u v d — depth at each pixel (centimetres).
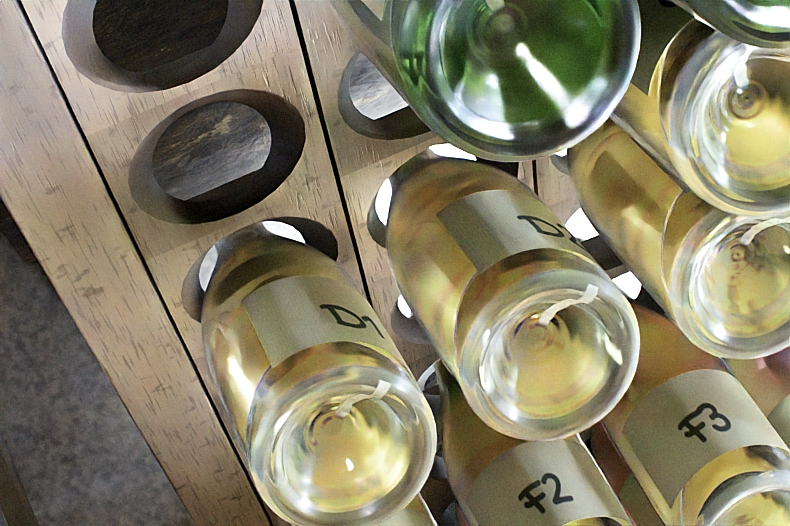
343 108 97.8
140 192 97.4
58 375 201.2
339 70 94.1
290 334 96.4
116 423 200.3
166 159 185.6
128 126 90.9
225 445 125.9
